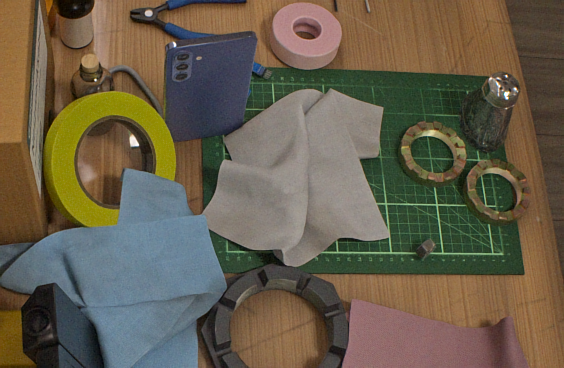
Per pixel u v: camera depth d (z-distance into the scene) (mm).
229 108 856
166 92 812
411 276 859
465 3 973
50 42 885
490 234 872
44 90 830
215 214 874
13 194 755
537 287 856
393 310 834
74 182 814
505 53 951
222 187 870
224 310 814
